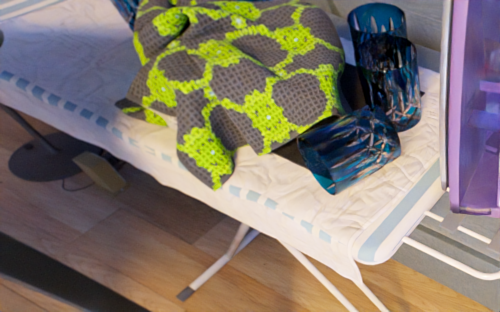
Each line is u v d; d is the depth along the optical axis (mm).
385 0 1019
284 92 593
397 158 655
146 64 626
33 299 1581
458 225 598
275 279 1603
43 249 1696
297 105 596
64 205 1812
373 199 609
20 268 635
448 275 1448
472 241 1232
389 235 576
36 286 650
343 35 1034
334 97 615
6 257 622
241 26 628
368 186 624
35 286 649
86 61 787
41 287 656
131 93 634
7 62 778
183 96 584
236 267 1635
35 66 775
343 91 743
